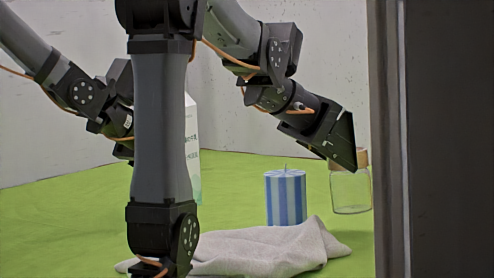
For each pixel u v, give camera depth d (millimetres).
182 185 1129
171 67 1110
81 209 1809
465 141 884
